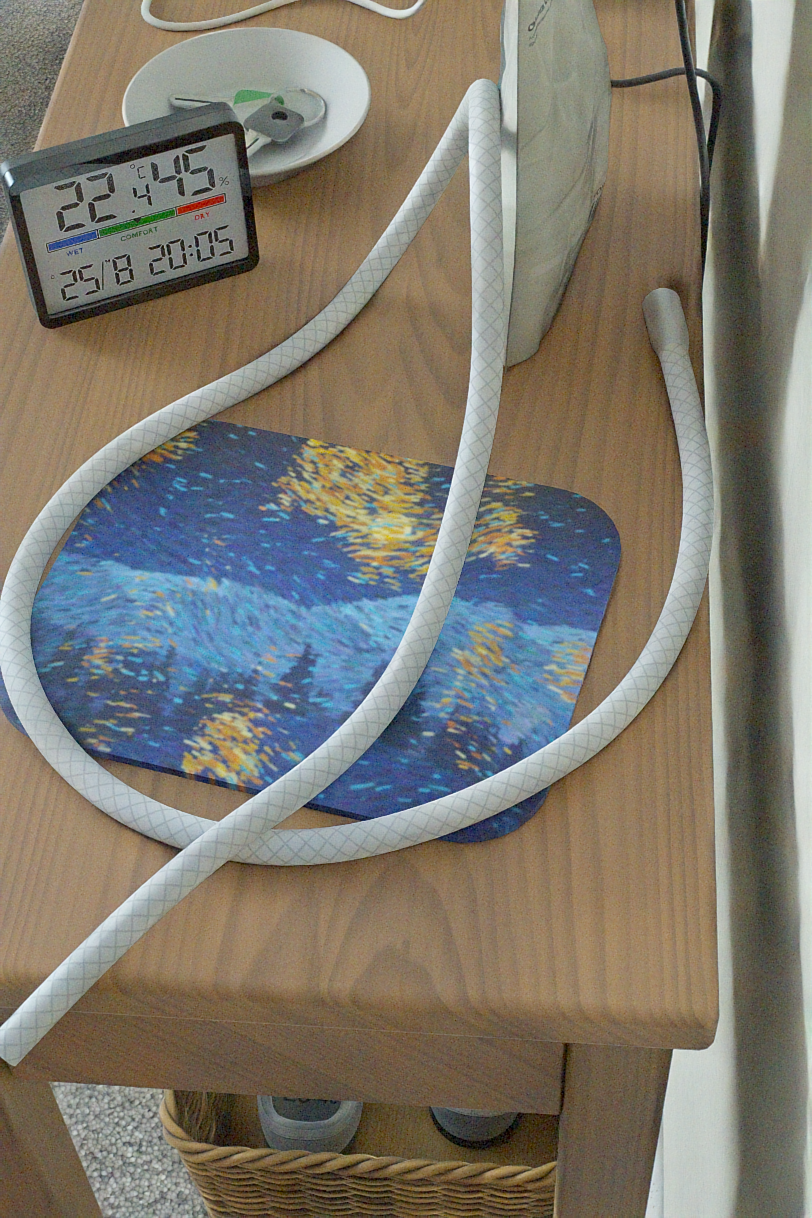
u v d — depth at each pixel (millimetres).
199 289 778
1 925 589
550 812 608
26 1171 744
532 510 687
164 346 757
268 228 802
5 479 712
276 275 782
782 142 735
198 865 576
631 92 855
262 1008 576
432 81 866
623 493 697
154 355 754
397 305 768
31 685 629
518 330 730
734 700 829
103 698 639
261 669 644
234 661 647
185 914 589
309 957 578
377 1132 1335
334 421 726
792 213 691
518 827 604
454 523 651
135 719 633
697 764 618
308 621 657
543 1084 665
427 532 682
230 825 582
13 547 690
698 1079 927
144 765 623
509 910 586
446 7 903
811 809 574
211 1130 1287
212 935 584
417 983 571
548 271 716
